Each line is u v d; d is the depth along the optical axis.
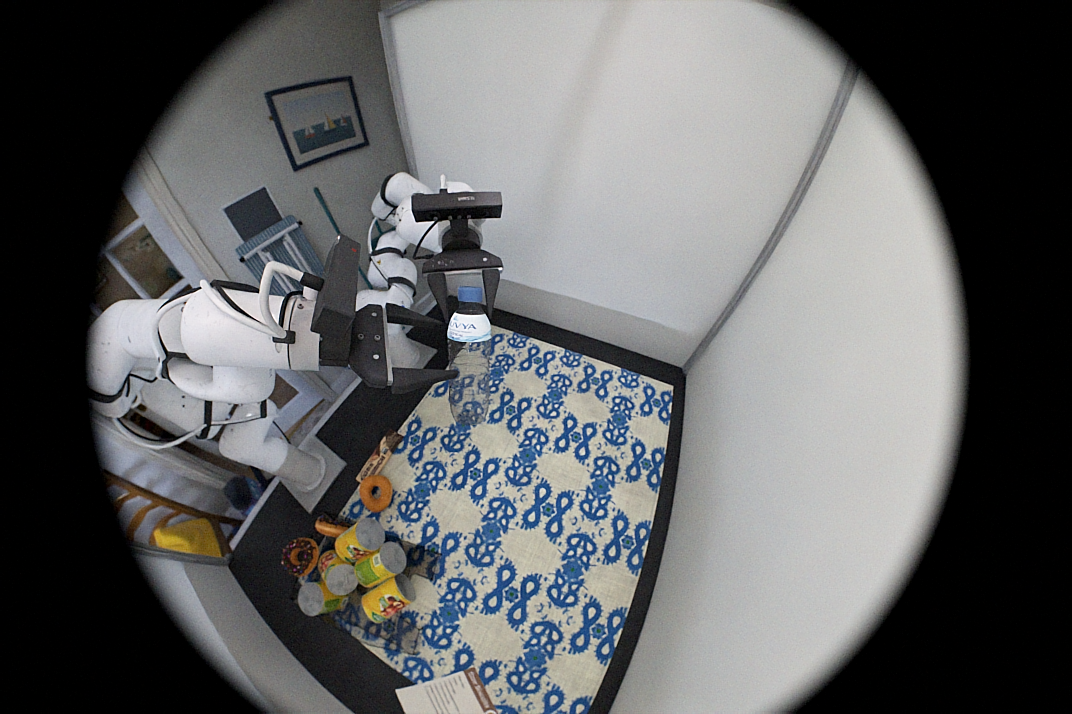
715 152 0.398
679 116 0.380
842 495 0.170
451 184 0.390
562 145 0.528
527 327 1.018
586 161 0.536
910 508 0.087
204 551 0.557
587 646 0.397
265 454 0.442
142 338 0.141
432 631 0.414
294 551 0.422
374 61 0.910
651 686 0.265
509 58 0.403
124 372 0.137
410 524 0.569
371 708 0.273
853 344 0.213
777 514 0.258
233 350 0.154
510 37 0.364
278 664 0.259
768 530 0.260
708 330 0.722
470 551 0.536
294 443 1.441
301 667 0.295
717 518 0.391
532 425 0.750
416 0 0.306
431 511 0.593
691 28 0.242
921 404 0.105
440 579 0.491
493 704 0.313
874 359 0.175
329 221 1.216
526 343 0.960
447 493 0.624
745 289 0.563
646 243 0.626
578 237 0.701
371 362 0.236
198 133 0.441
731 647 0.195
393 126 1.267
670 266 0.640
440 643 0.398
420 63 0.452
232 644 0.217
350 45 0.748
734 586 0.263
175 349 0.174
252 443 0.410
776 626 0.159
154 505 0.479
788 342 0.359
